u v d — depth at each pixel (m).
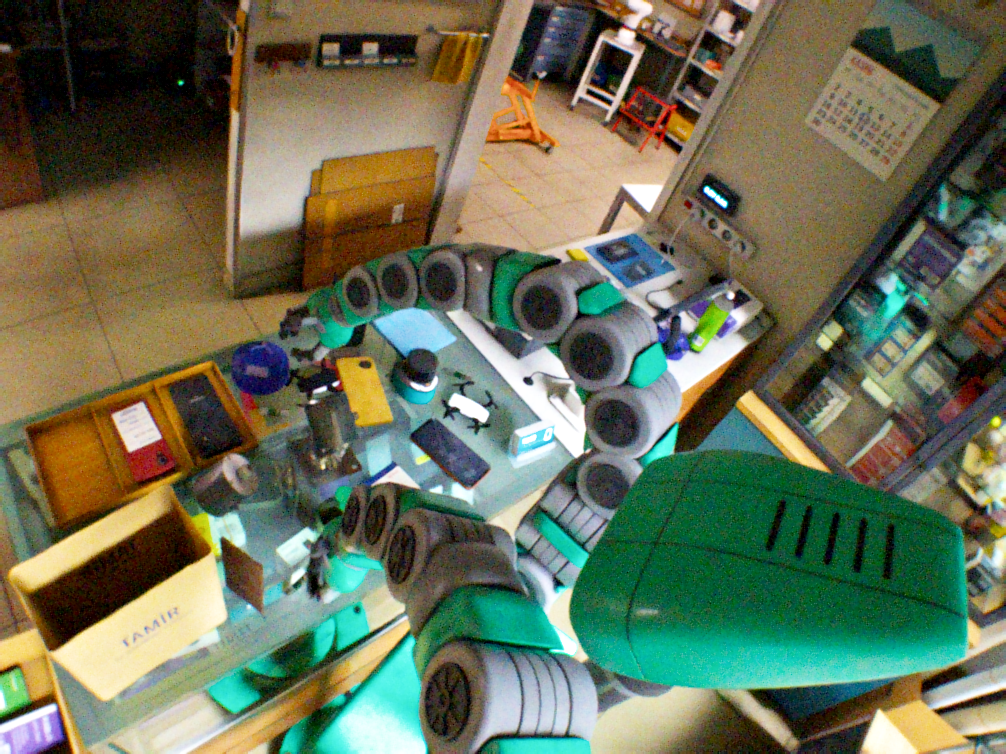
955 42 1.192
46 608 0.589
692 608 0.289
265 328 2.394
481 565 0.412
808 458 1.564
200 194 2.848
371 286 0.777
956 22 1.175
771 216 1.736
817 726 1.802
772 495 0.340
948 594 0.251
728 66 1.662
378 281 0.764
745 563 0.300
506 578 0.410
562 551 0.714
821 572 0.282
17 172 2.273
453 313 1.360
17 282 2.099
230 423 0.967
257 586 0.722
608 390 0.612
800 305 1.755
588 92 5.883
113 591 0.684
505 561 0.433
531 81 5.550
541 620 0.393
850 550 0.290
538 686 0.333
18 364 1.867
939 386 1.403
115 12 3.148
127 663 0.614
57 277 2.192
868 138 1.433
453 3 2.092
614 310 0.633
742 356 1.826
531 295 0.635
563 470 0.702
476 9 2.182
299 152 2.156
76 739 0.934
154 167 2.886
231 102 1.871
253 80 1.803
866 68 1.370
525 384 1.277
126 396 0.932
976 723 1.387
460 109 2.554
